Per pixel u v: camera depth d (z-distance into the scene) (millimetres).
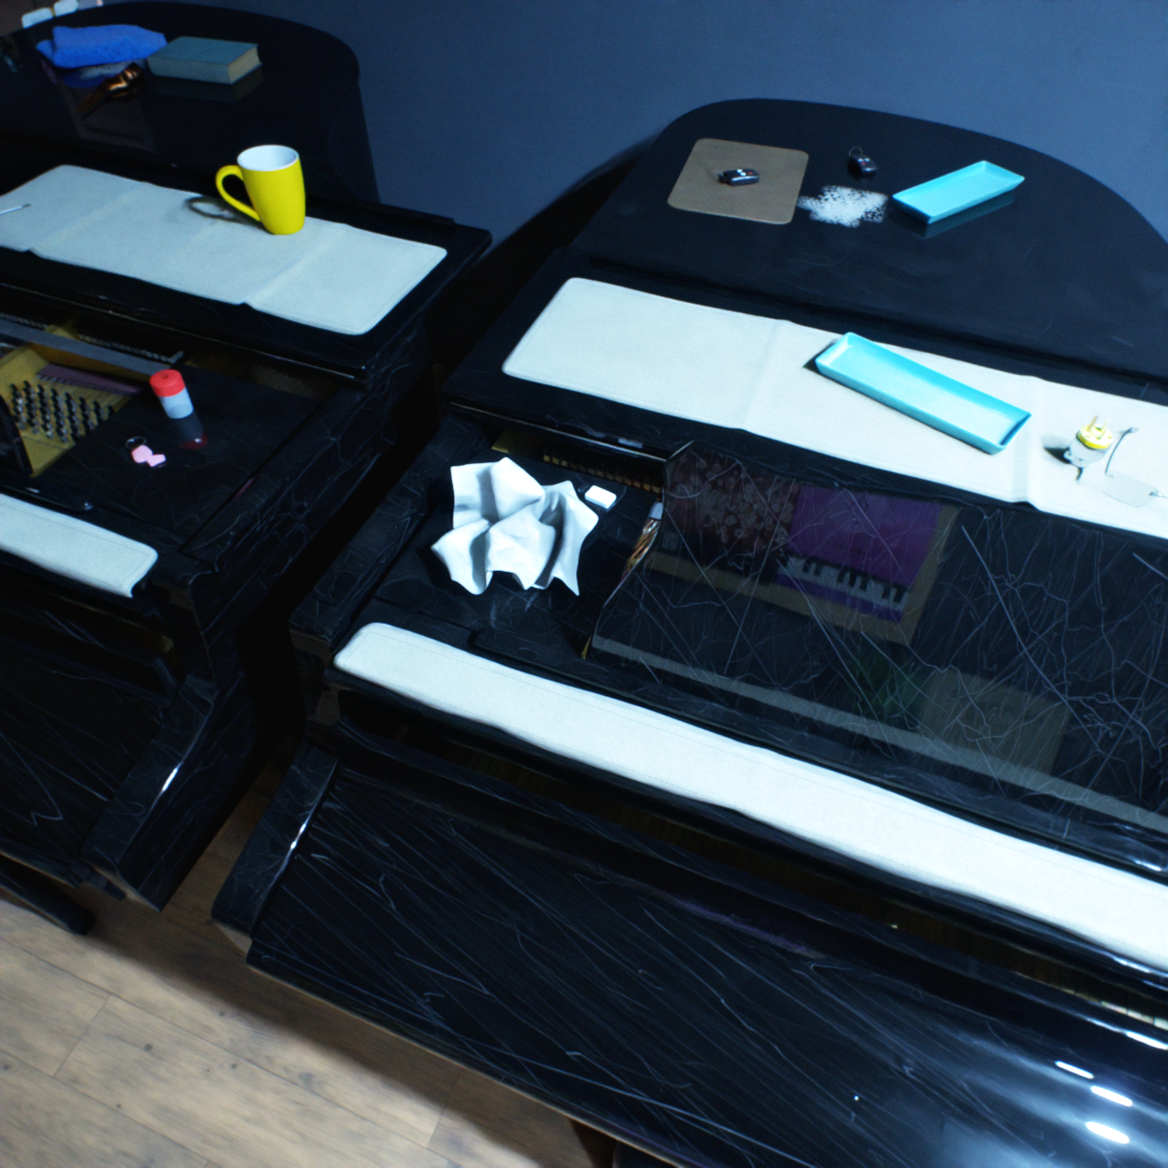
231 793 1090
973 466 973
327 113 1675
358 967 859
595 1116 790
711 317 1169
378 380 1122
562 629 883
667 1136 776
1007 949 923
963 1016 803
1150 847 722
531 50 1936
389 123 2203
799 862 799
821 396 1055
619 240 1358
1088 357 1104
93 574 917
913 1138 761
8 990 1534
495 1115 1421
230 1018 1510
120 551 942
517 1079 809
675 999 828
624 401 1041
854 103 1773
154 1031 1494
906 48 1669
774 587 736
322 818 935
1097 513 925
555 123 2040
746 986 828
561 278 1233
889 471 966
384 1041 1491
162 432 1081
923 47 1657
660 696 814
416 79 2088
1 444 1002
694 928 859
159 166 1442
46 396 1262
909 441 1000
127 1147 1381
